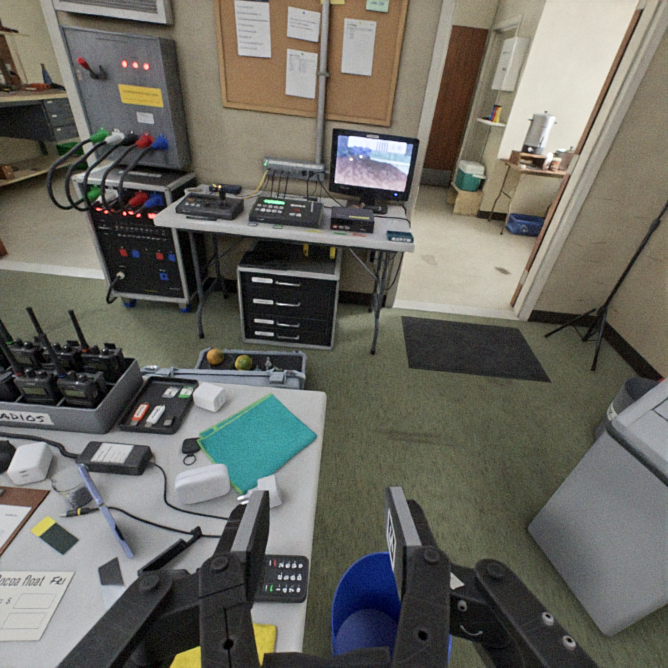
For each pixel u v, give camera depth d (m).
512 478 1.538
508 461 1.607
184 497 0.568
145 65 1.659
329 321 2.023
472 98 5.246
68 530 0.545
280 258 1.931
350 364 2.037
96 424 0.666
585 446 1.723
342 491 1.411
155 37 1.598
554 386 2.062
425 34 1.705
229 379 1.134
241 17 1.674
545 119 3.604
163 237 1.961
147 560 0.524
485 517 1.384
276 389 0.827
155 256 2.028
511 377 2.085
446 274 3.149
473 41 4.798
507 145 4.158
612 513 1.028
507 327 2.529
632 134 1.927
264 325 2.047
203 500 0.596
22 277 2.421
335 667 0.083
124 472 0.619
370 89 1.826
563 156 3.850
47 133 3.645
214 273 2.464
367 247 1.675
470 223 4.430
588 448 1.715
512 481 1.526
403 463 1.543
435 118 5.313
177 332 2.112
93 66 1.669
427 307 2.640
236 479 0.636
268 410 0.768
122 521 0.563
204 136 1.976
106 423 0.679
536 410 1.888
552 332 2.421
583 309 2.568
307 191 1.926
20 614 0.459
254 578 0.124
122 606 0.096
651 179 2.056
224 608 0.091
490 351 2.269
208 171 2.081
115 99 1.744
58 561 0.511
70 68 1.802
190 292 2.176
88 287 2.404
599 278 2.424
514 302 2.736
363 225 1.697
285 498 0.620
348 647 1.026
